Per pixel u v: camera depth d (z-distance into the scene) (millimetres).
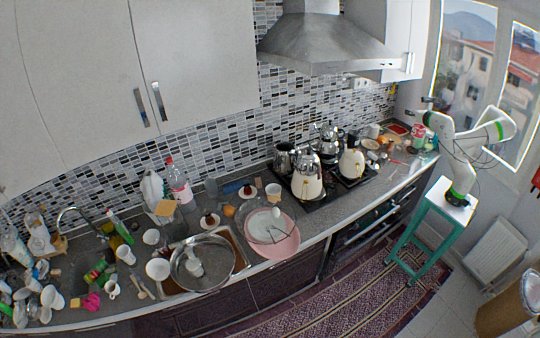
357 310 1395
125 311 707
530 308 426
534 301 438
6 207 664
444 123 830
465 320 1020
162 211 933
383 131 1787
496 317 721
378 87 1614
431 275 1481
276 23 969
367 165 1324
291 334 1309
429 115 940
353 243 1335
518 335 551
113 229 1072
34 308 525
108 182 1013
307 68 708
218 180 1350
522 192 839
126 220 1152
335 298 1510
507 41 646
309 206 1133
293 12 894
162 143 1069
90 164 911
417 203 1946
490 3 618
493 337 679
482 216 1236
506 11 526
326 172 1345
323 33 775
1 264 644
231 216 1163
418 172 1330
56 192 856
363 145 1610
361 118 1714
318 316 1406
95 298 702
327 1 829
